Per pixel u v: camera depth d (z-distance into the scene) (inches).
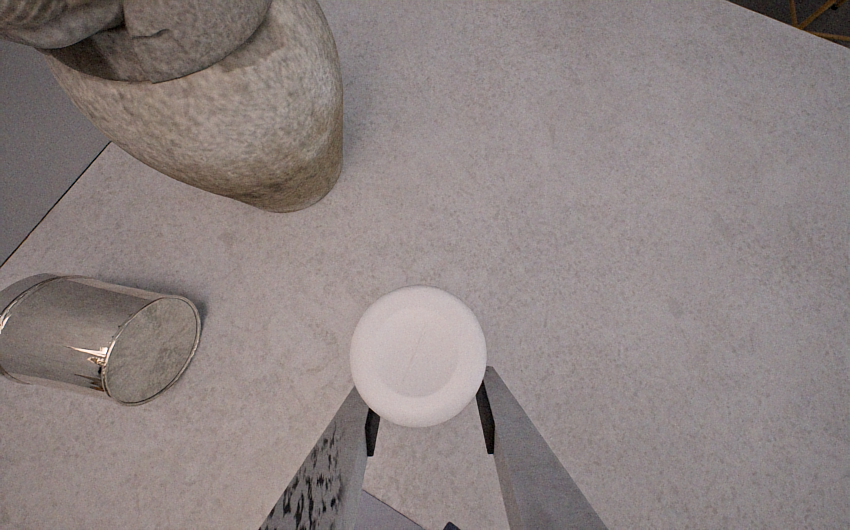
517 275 18.19
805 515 15.62
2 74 14.74
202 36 8.70
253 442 15.99
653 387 16.89
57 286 13.73
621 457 16.09
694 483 15.87
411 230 18.72
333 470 3.57
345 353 17.05
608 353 17.26
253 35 9.89
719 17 22.80
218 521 15.18
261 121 10.87
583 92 21.14
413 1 22.70
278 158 12.41
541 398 16.68
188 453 15.83
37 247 18.13
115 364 12.78
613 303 17.90
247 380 16.66
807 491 15.87
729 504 15.68
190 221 18.63
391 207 19.03
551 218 19.03
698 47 22.15
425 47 21.78
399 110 20.60
